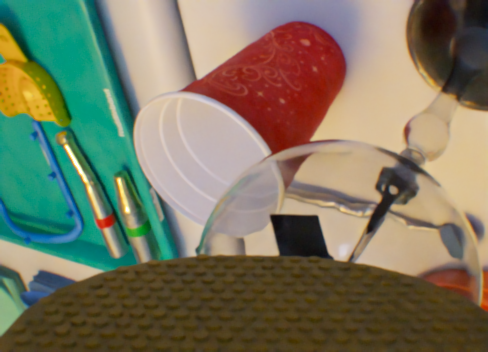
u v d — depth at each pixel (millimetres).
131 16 465
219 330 134
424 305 144
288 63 362
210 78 343
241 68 351
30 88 544
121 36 481
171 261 164
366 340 130
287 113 343
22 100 561
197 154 385
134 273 159
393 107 405
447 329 135
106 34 487
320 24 397
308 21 400
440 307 144
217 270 159
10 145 625
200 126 389
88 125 550
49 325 134
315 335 131
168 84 489
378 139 424
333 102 425
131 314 138
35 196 654
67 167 599
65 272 720
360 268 162
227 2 420
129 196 552
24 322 134
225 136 399
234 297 148
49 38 513
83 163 570
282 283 155
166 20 465
